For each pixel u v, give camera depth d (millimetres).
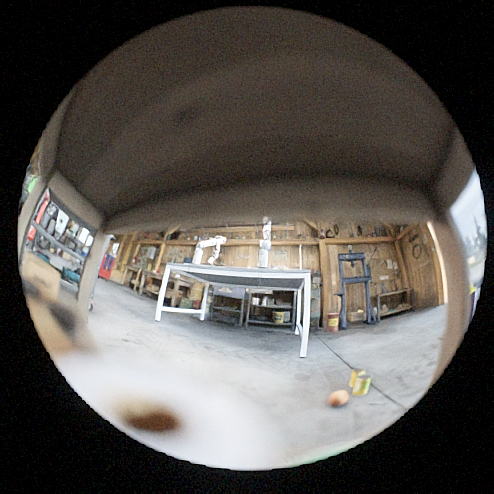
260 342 1439
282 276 1324
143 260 4693
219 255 4018
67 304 145
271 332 2095
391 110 74
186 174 270
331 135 161
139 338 696
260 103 137
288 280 1688
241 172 261
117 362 275
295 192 240
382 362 404
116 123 122
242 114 155
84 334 113
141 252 4942
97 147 151
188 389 61
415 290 1713
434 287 1051
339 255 2725
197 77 94
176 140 193
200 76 93
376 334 1082
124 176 259
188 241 4400
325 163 213
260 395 387
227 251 4020
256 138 192
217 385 443
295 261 3407
